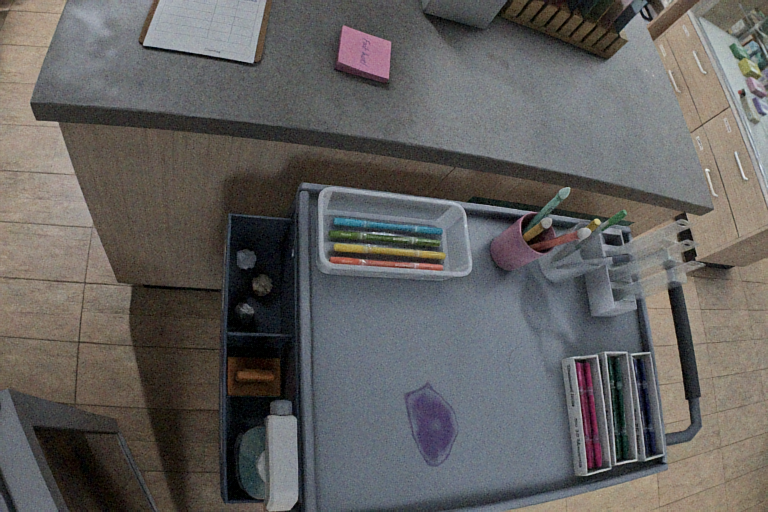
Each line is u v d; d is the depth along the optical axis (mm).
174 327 1333
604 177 792
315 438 540
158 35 585
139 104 551
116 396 1218
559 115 802
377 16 732
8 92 1351
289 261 627
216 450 1265
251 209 873
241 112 595
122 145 647
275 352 646
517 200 893
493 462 602
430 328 633
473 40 790
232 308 645
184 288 1361
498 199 886
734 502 1856
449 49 761
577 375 668
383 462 556
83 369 1207
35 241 1259
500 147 724
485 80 764
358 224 632
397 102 684
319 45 672
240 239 679
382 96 678
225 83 600
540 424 643
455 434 597
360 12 722
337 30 693
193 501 1199
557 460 634
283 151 702
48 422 546
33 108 512
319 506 515
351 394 570
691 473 1809
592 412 657
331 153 716
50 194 1314
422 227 661
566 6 826
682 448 1831
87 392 1192
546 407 654
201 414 1283
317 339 578
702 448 1875
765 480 1979
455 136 700
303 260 587
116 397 1217
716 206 1982
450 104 718
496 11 765
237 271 663
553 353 687
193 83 585
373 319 610
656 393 702
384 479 550
